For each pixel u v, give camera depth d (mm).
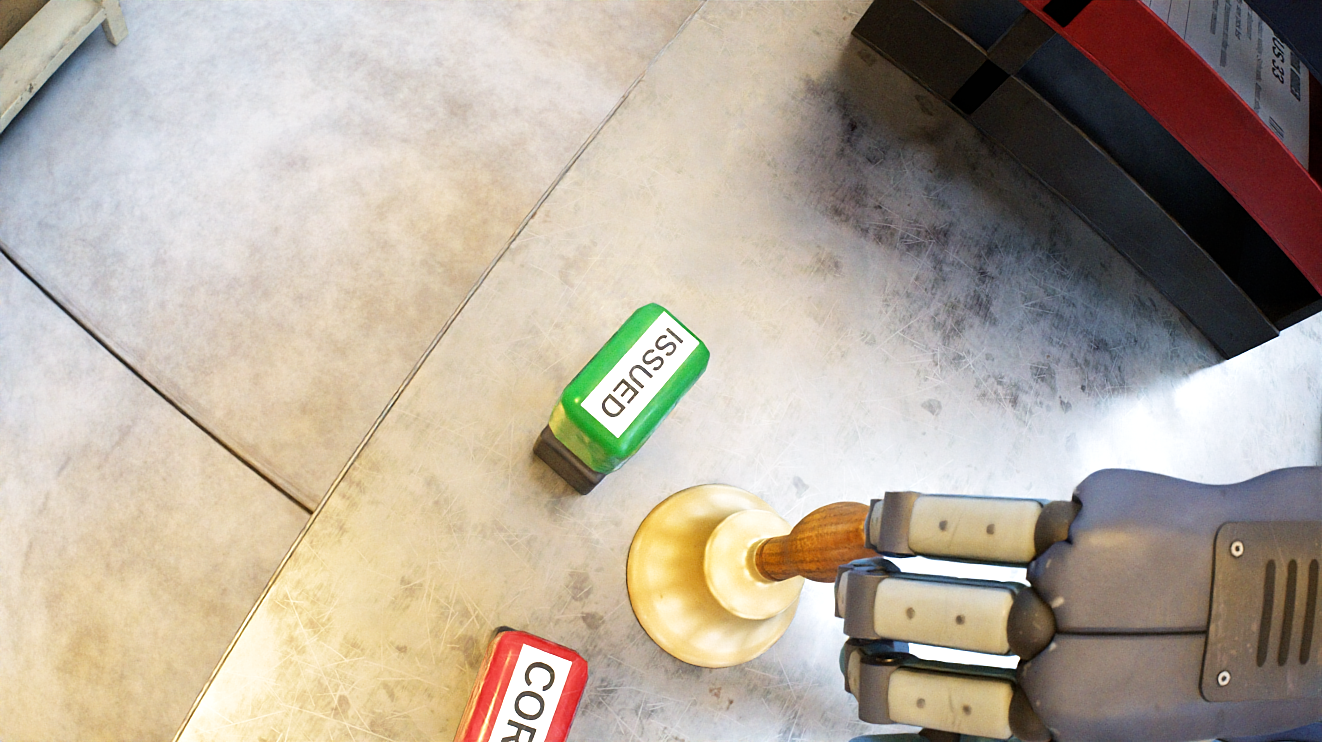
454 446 405
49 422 1198
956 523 178
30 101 1313
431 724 370
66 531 1165
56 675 1101
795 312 464
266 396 1304
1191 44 468
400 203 1437
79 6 1260
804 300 467
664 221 460
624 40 1627
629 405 350
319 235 1390
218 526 1235
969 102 518
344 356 1351
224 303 1323
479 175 1484
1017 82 483
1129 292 532
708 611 375
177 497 1229
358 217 1414
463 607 387
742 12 512
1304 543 137
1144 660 146
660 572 395
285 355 1328
